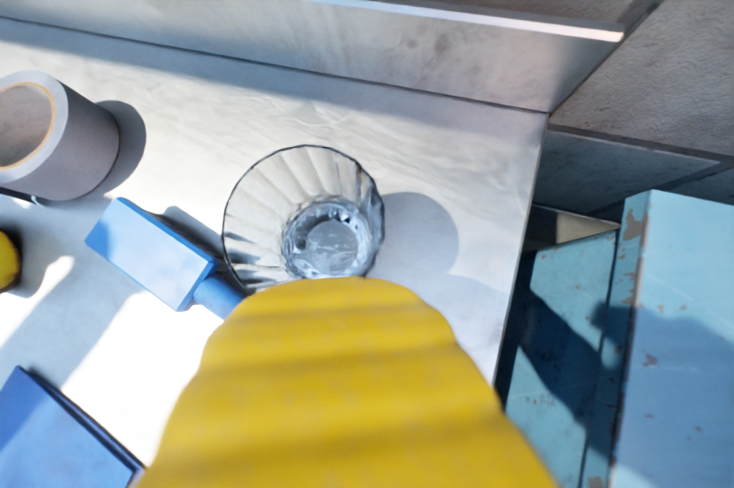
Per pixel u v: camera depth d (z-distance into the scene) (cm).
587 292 21.0
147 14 24.4
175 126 26.2
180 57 27.7
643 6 17.3
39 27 30.7
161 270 19.8
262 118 25.3
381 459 5.8
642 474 14.0
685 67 19.7
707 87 20.6
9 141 25.3
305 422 6.5
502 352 31.4
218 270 21.7
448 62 20.2
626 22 18.4
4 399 22.5
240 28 22.9
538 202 46.7
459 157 22.5
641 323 15.2
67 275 24.6
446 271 21.0
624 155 30.1
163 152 25.8
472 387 7.4
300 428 6.4
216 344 8.7
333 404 6.9
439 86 22.7
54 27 30.4
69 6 26.4
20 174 21.7
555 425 20.5
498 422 6.6
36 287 24.8
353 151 23.7
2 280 24.0
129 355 22.6
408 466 5.6
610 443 14.8
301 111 24.9
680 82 20.8
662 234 15.9
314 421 6.6
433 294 20.8
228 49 25.8
